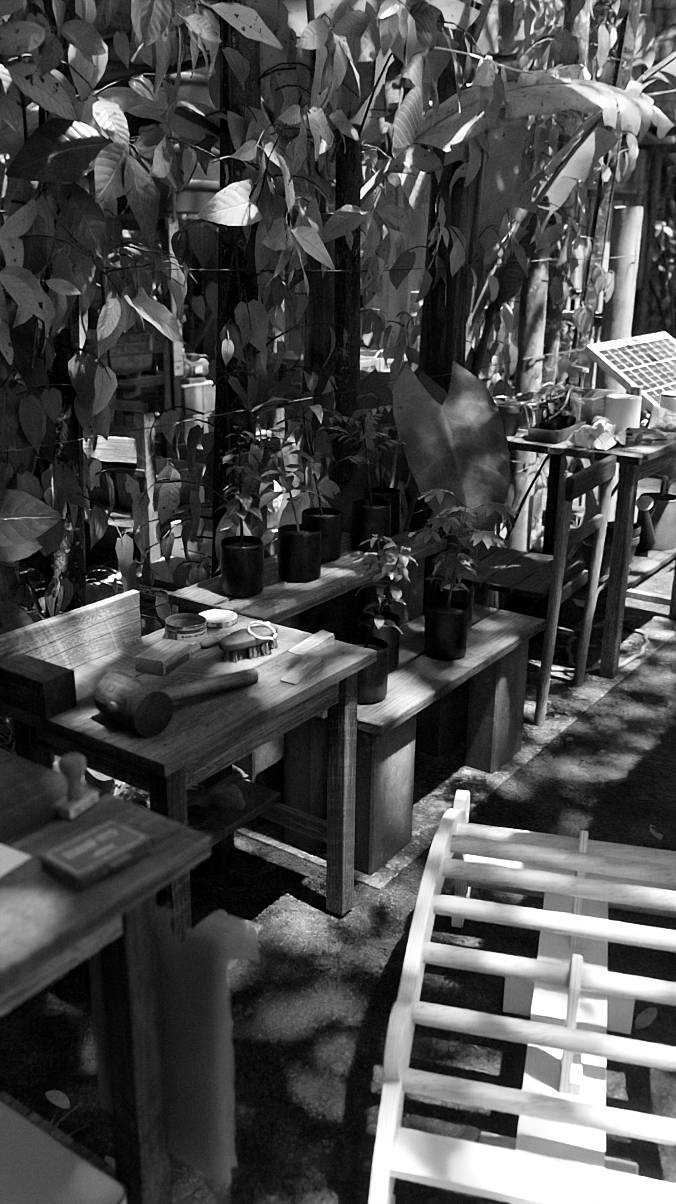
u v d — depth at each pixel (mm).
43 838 1159
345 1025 1995
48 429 2488
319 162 2937
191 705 1881
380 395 3738
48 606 2518
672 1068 1484
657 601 4387
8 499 1942
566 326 5130
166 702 1762
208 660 2085
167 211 7218
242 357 2805
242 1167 1686
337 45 2545
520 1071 1889
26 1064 1891
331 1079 1866
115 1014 1229
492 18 8954
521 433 3717
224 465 3135
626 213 5036
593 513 5524
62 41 2272
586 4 4254
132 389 4368
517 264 4149
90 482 2901
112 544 5152
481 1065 1902
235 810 2284
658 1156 1716
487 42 9137
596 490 4316
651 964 2176
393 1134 1480
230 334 2786
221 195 2634
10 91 2079
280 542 2654
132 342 6700
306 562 2650
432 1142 1513
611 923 1647
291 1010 2033
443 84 3634
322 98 2746
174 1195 1635
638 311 8564
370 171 3692
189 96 7027
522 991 2005
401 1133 1528
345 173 3202
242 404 3081
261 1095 1829
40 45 1847
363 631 2548
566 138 4432
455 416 3019
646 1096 1837
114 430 4495
